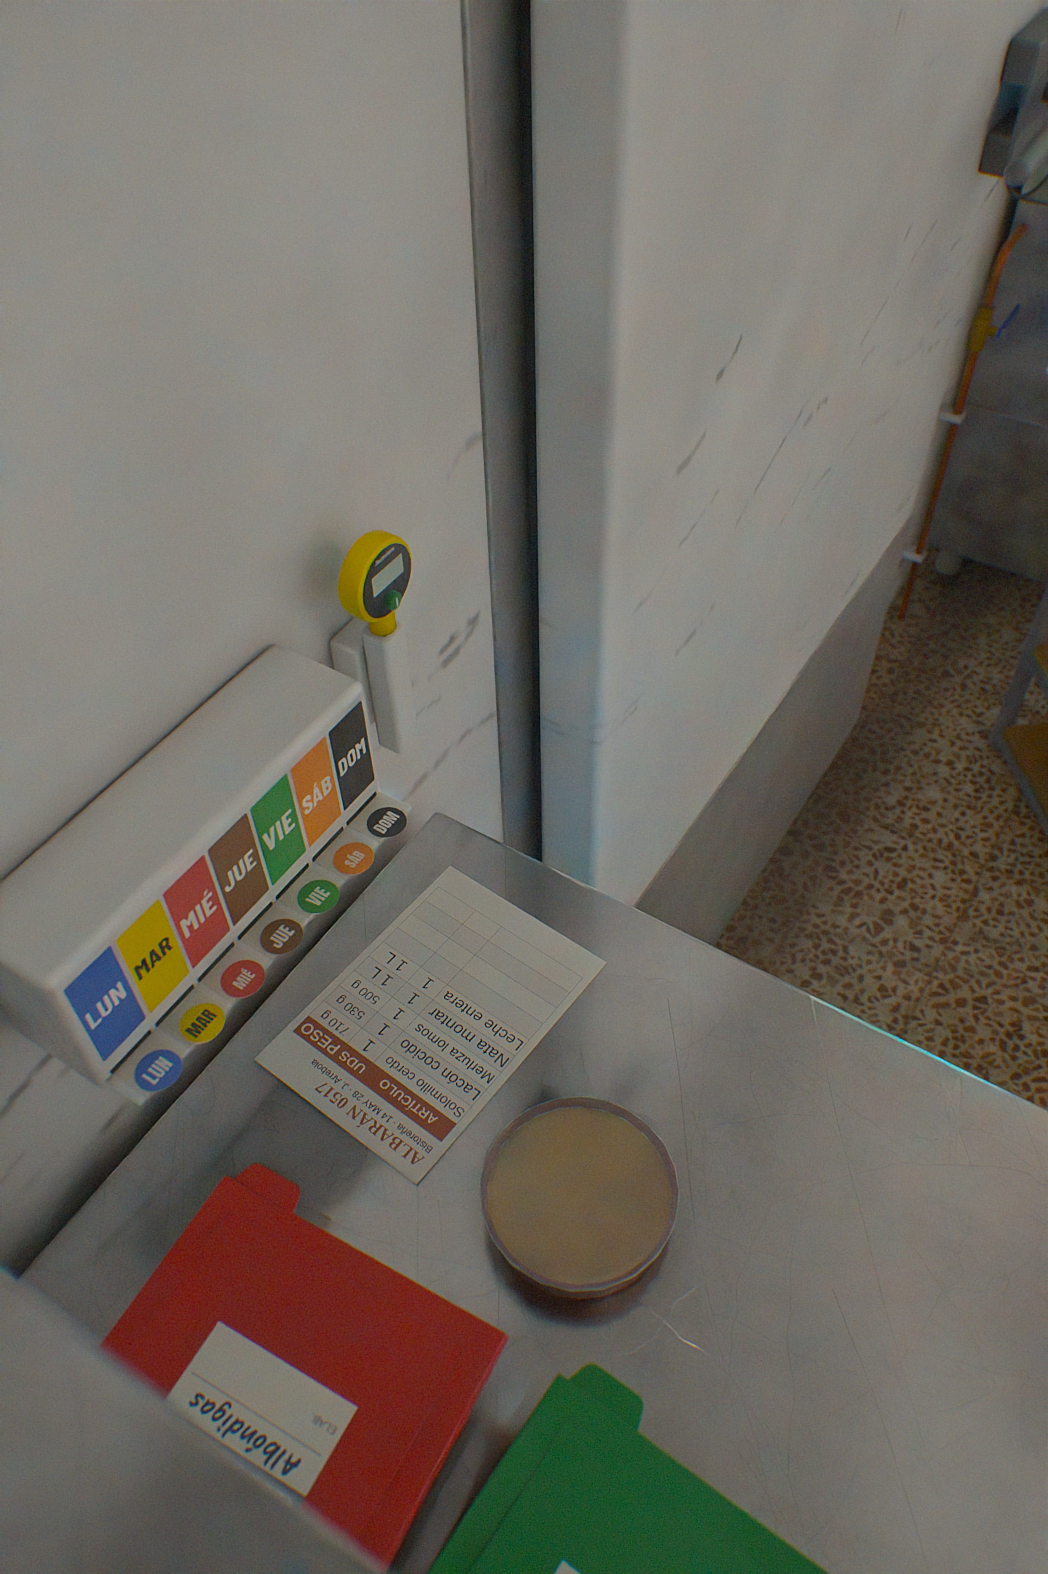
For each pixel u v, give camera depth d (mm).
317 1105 804
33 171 476
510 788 1139
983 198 1466
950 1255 731
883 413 1467
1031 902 1964
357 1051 830
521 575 980
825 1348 697
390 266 688
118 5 478
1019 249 1969
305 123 589
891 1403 676
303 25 563
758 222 905
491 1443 668
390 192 663
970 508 2321
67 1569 213
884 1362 691
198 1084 818
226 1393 589
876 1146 778
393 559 729
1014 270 1994
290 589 730
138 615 627
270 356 634
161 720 676
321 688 703
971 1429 667
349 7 583
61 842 630
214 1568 213
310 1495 559
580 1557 540
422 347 746
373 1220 753
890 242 1212
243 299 601
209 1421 581
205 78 528
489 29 672
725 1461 659
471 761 1050
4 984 611
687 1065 819
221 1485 222
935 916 1950
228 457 637
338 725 700
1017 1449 659
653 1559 539
